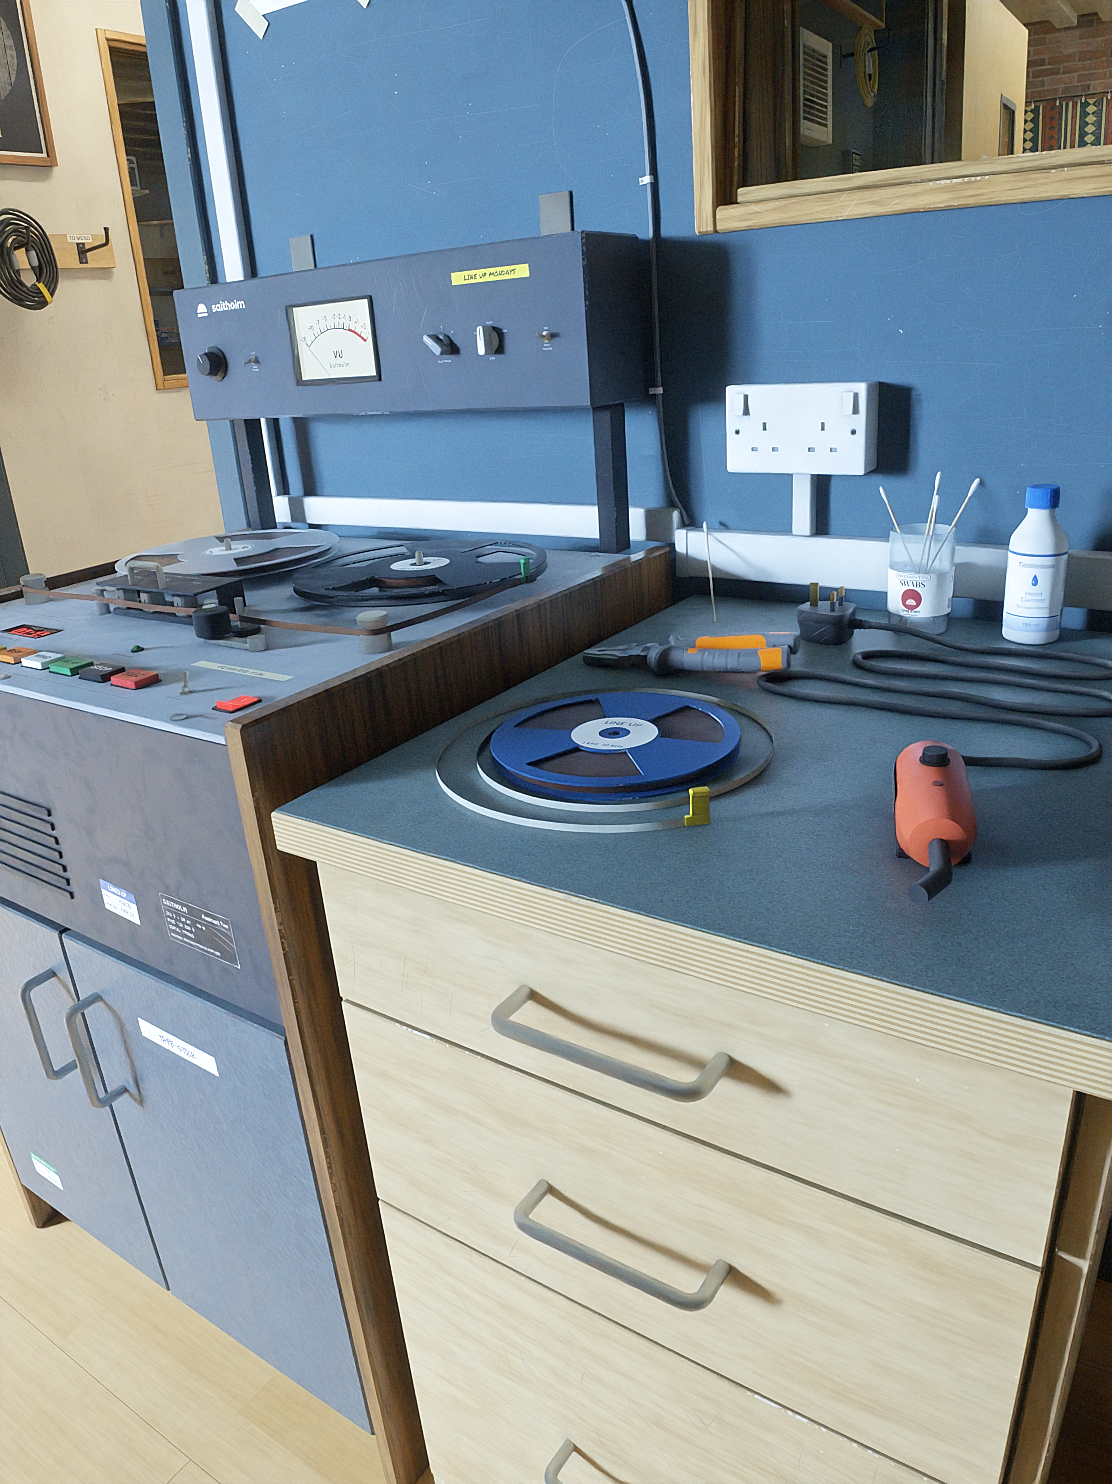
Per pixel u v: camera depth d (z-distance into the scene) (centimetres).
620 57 101.1
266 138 129.5
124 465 307.4
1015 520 95.7
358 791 70.4
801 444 100.6
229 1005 84.2
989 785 64.5
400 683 81.2
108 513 305.5
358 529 143.9
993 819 60.1
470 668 88.2
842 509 104.7
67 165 276.8
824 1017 50.3
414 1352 86.3
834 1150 52.8
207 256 141.3
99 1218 118.6
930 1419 55.5
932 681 83.2
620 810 64.6
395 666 80.4
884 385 98.2
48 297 268.2
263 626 98.7
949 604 94.2
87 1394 111.6
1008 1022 43.5
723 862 57.7
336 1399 98.7
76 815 87.2
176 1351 116.5
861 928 50.5
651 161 103.2
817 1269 56.4
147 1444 105.8
